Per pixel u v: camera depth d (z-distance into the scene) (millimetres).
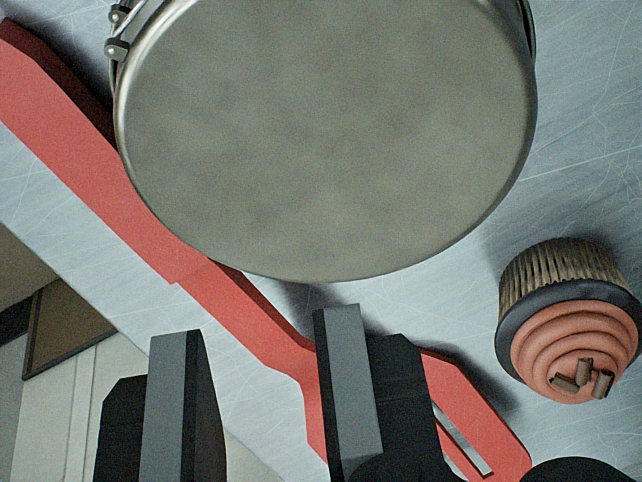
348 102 457
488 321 669
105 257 633
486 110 462
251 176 476
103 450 185
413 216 490
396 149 471
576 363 604
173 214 485
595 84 582
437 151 472
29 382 1768
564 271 618
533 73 457
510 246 639
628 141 603
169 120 459
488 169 478
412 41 443
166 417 183
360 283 650
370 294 655
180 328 664
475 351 682
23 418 1727
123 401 194
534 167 610
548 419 716
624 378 699
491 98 459
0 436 1731
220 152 468
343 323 196
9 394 1777
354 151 470
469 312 665
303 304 657
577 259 625
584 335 605
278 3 432
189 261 593
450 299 659
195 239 493
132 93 452
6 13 549
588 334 605
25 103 553
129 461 183
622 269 651
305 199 483
